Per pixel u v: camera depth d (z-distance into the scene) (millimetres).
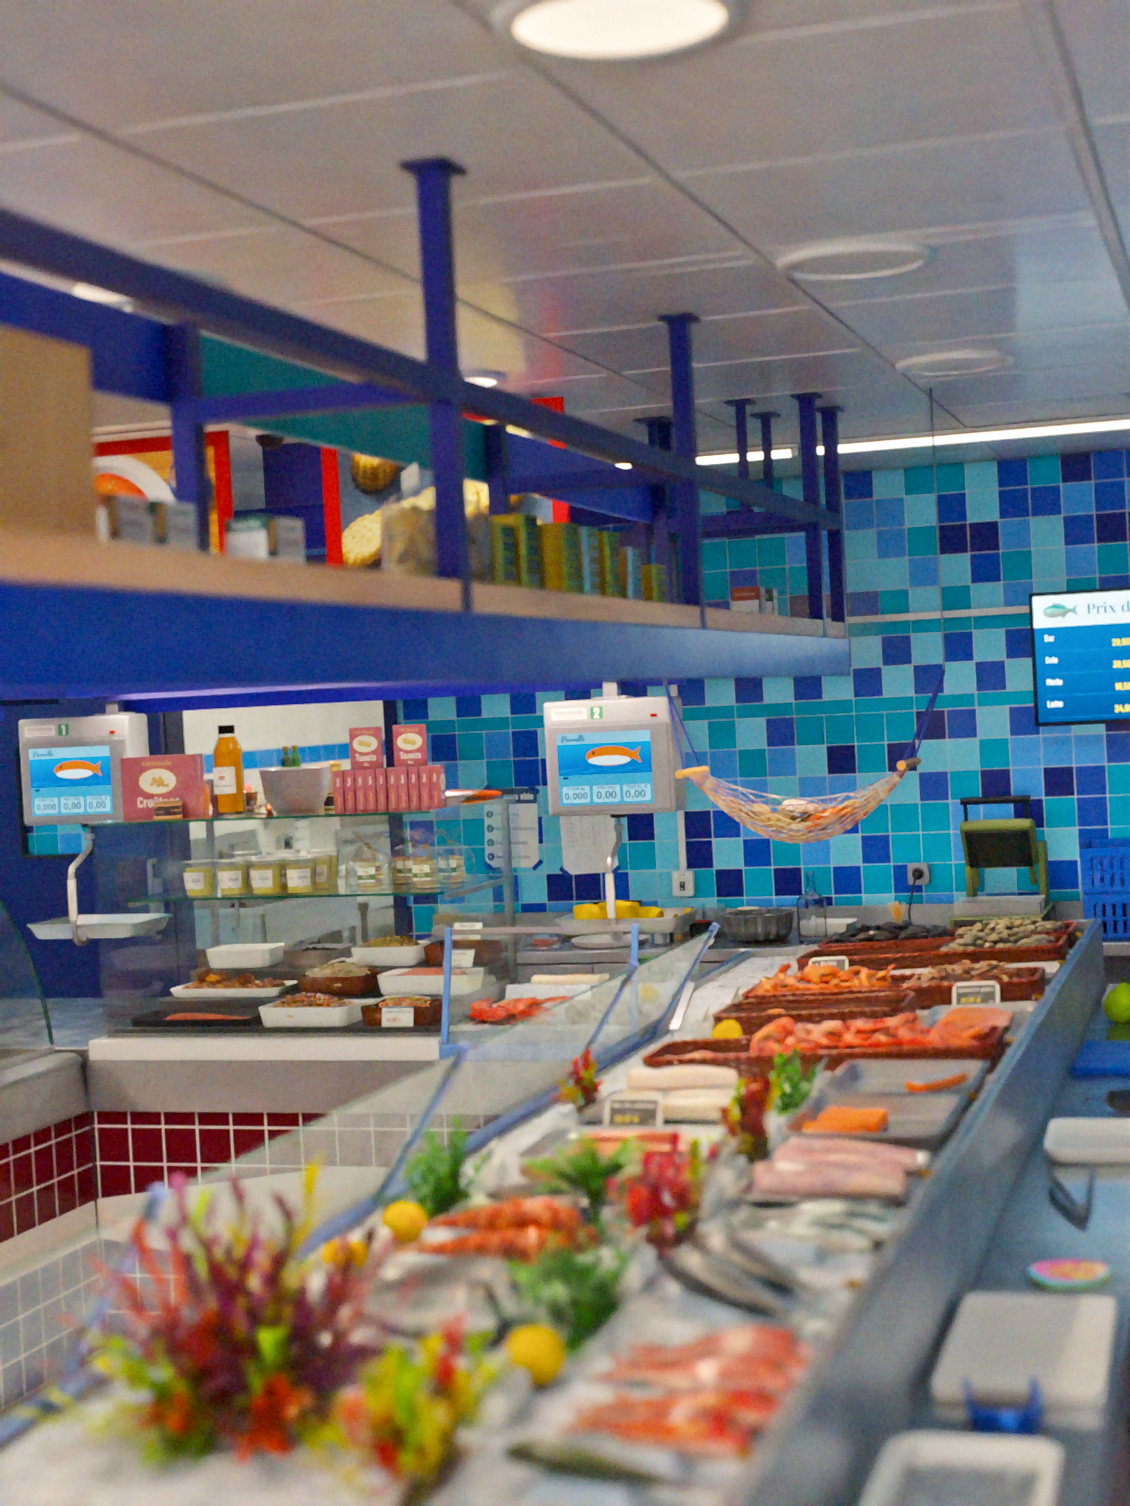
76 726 6439
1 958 8738
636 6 2359
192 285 2296
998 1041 4082
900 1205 2976
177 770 5854
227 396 3141
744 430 5657
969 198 3440
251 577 2402
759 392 5533
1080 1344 2707
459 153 2994
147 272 2202
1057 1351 2684
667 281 3993
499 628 3181
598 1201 3087
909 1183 3126
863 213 3508
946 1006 4760
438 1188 3206
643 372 5087
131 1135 5762
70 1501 2111
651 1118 3756
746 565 7802
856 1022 4143
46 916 8668
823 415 5897
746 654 4728
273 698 6423
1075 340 4946
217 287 2352
